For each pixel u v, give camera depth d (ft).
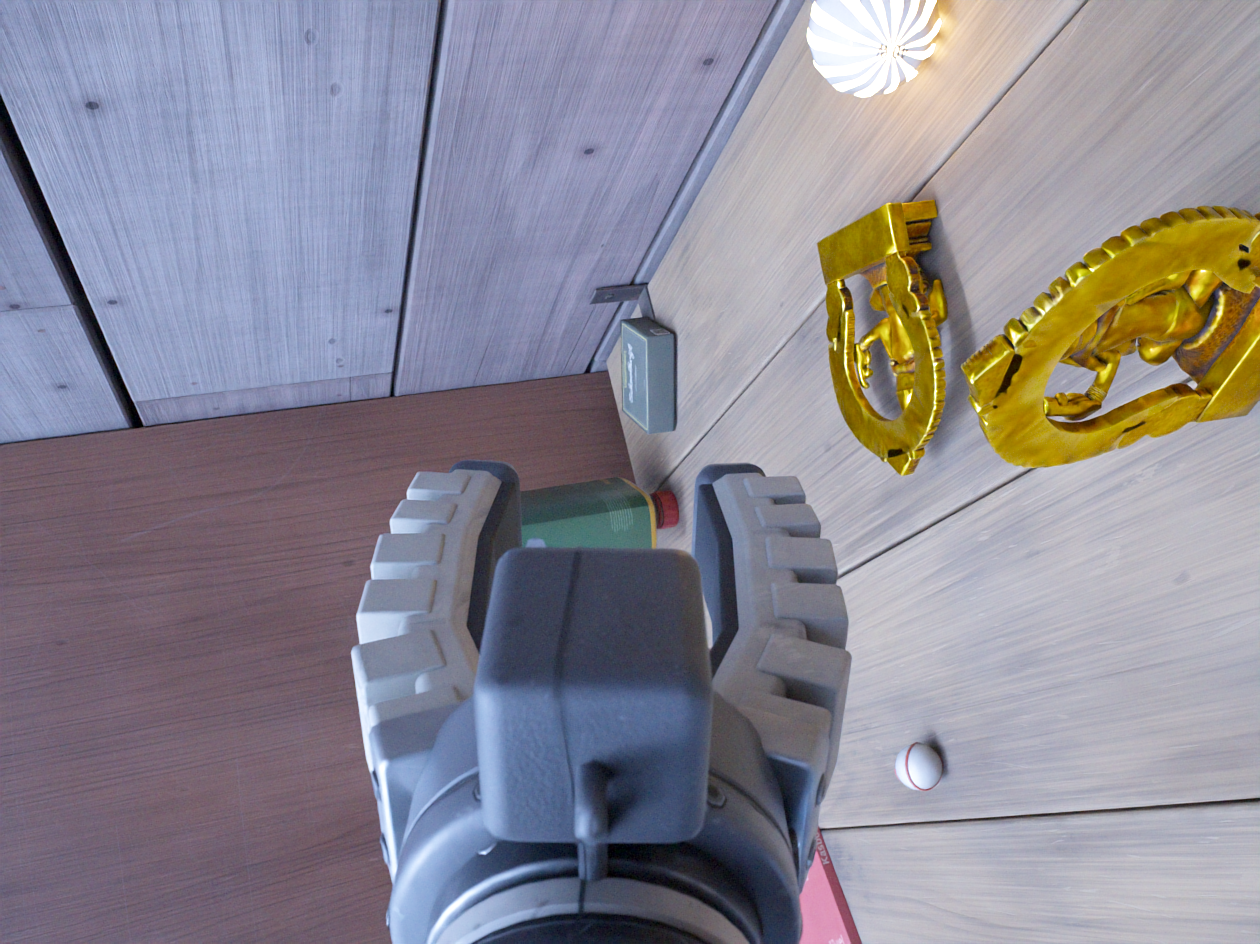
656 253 2.835
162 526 3.028
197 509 3.067
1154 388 1.329
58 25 1.645
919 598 1.901
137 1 1.638
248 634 2.990
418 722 0.471
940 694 1.880
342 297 2.673
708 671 0.343
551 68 2.018
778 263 2.225
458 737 0.440
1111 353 1.127
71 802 2.748
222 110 1.920
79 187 2.028
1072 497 1.496
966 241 1.636
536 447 3.383
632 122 2.244
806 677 0.509
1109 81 1.324
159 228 2.215
